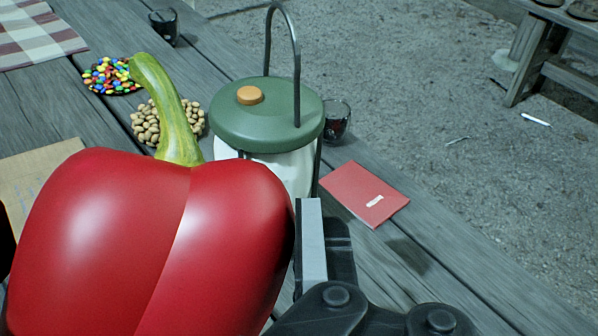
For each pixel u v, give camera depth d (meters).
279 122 0.386
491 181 1.735
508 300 0.846
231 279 0.115
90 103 0.665
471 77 2.279
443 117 2.018
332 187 1.010
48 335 0.106
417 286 0.482
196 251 0.113
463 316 0.085
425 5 2.864
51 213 0.109
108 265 0.107
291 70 2.206
